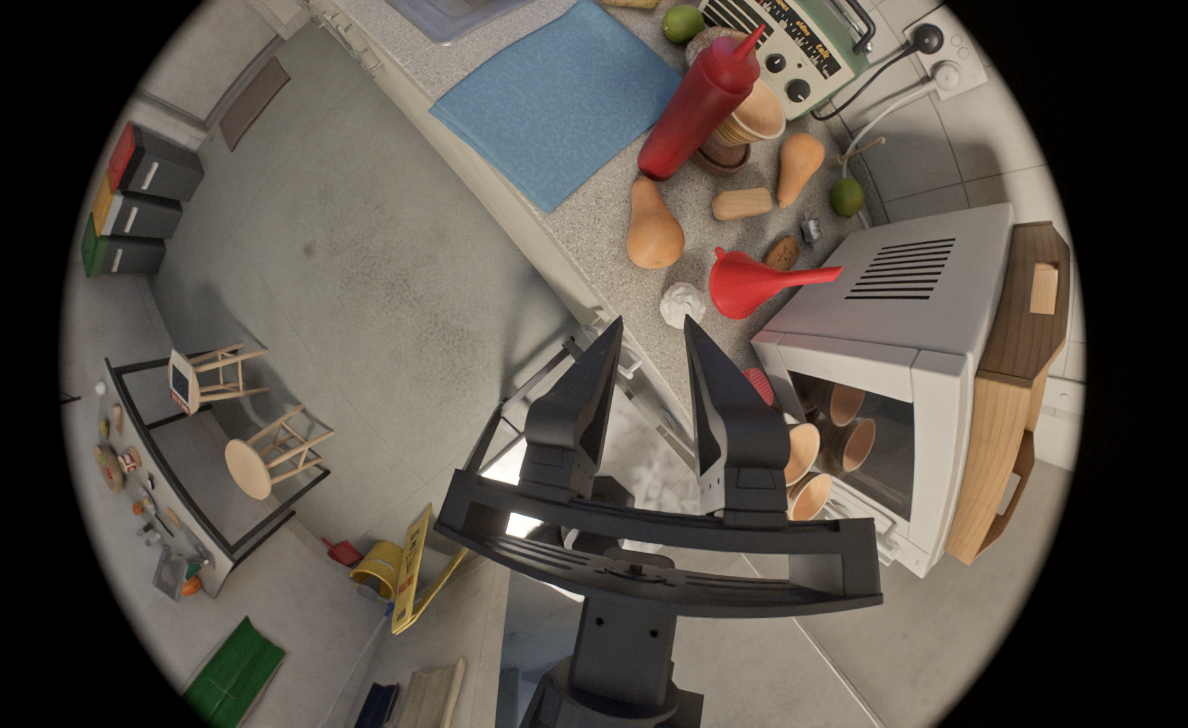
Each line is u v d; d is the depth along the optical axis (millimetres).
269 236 958
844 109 256
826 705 517
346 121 908
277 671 550
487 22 231
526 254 943
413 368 1176
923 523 163
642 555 148
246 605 657
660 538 64
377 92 898
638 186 275
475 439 1268
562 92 262
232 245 921
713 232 319
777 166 309
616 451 508
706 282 330
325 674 725
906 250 199
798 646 847
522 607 1523
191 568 430
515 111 262
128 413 357
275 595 828
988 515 98
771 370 329
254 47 604
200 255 882
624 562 97
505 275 1149
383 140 962
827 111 280
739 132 219
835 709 475
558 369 1248
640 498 535
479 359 1202
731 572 1495
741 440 65
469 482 89
